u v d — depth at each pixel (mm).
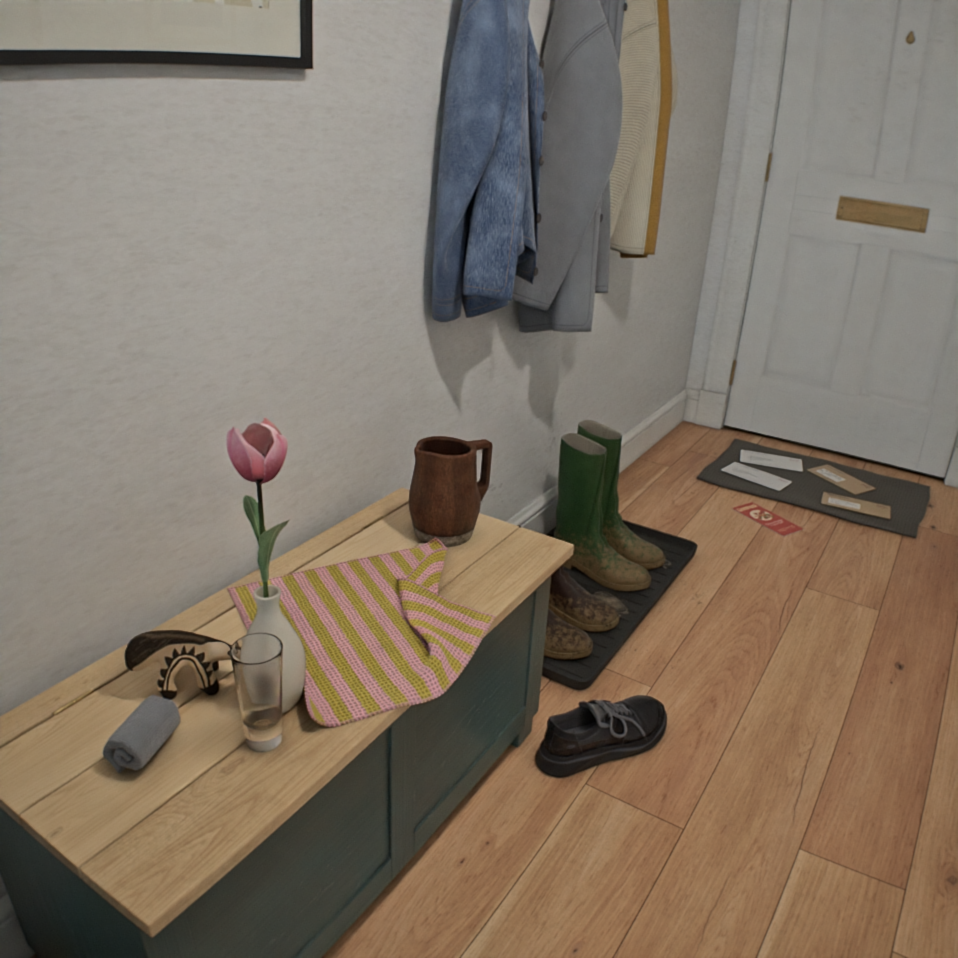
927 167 2635
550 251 1773
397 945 1231
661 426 3163
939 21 2459
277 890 1012
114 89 957
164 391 1148
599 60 1661
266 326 1281
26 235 916
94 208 982
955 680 1875
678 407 3293
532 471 2287
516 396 2081
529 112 1505
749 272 3081
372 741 1109
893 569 2348
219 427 1253
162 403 1150
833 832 1458
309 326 1364
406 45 1383
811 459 3053
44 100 884
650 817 1488
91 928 895
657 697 1796
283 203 1245
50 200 930
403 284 1554
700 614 2100
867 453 3064
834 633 2045
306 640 1183
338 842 1112
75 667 1136
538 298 1805
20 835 915
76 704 1038
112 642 1183
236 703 1059
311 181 1282
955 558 2419
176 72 1024
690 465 2978
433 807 1352
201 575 1302
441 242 1515
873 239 2808
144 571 1201
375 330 1517
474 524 1461
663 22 1932
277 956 1052
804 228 2923
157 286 1092
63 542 1070
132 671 1106
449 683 1132
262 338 1281
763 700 1801
